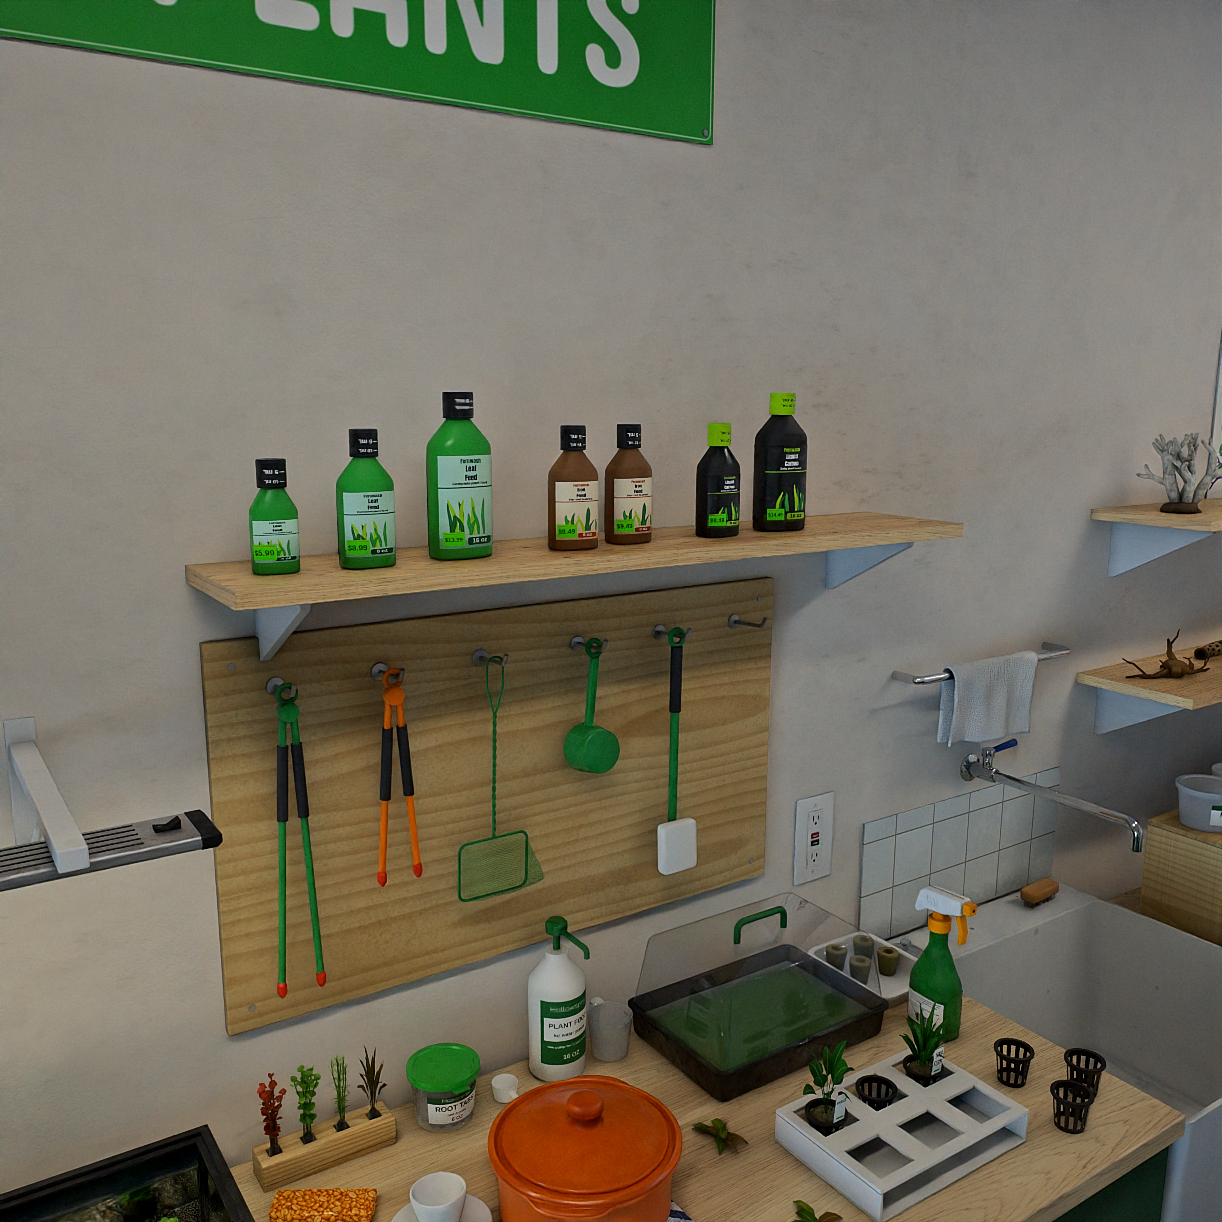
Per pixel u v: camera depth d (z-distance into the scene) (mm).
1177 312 2256
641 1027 1654
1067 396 2101
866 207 1746
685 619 1656
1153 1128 1465
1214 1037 2040
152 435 1222
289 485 1314
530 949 1615
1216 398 2377
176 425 1234
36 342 1146
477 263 1401
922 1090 1469
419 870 1417
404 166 1329
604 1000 1708
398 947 1476
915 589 1951
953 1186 1357
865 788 1961
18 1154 1264
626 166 1497
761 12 1578
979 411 1970
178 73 1179
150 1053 1330
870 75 1708
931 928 1656
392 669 1358
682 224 1561
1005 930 2090
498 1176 1247
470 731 1484
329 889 1408
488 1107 1505
